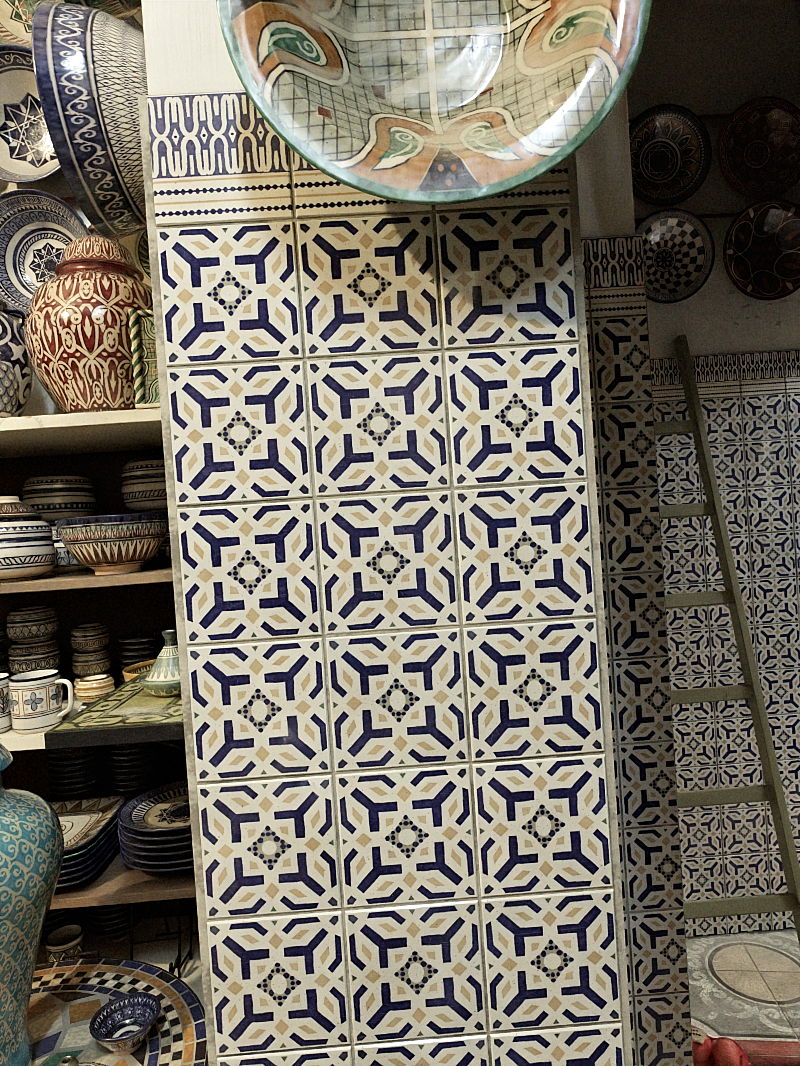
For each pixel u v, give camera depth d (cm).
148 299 132.5
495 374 74.5
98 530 120.0
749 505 224.1
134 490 141.3
